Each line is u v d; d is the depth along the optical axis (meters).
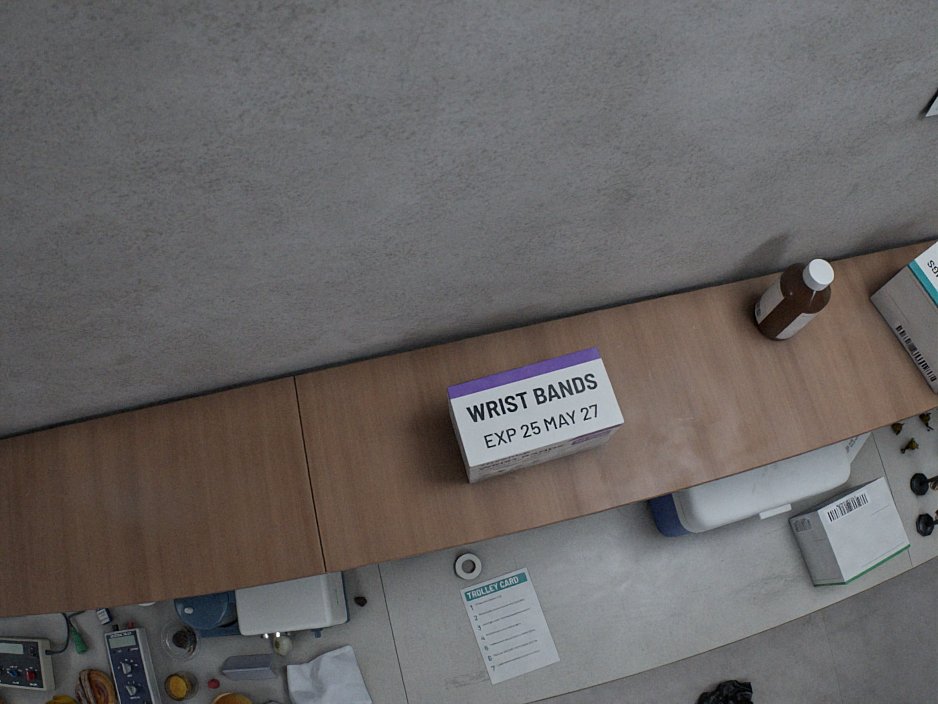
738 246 0.862
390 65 0.439
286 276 0.676
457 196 0.613
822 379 0.904
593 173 0.625
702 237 0.812
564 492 0.854
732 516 1.111
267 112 0.452
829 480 1.127
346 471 0.866
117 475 0.862
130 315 0.667
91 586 0.805
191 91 0.412
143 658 1.228
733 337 0.929
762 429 0.880
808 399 0.894
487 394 0.777
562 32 0.442
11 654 1.203
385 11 0.393
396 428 0.886
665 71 0.502
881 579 1.304
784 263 0.960
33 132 0.395
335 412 0.895
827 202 0.790
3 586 0.798
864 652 2.039
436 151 0.543
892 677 1.994
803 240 0.891
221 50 0.387
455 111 0.500
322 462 0.870
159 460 0.871
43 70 0.350
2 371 0.701
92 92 0.383
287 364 0.893
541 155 0.580
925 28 0.480
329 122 0.479
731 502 1.118
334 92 0.451
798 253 0.934
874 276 0.965
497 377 0.785
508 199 0.637
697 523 1.125
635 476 0.860
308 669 1.256
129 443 0.879
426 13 0.402
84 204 0.484
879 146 0.676
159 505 0.848
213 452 0.875
